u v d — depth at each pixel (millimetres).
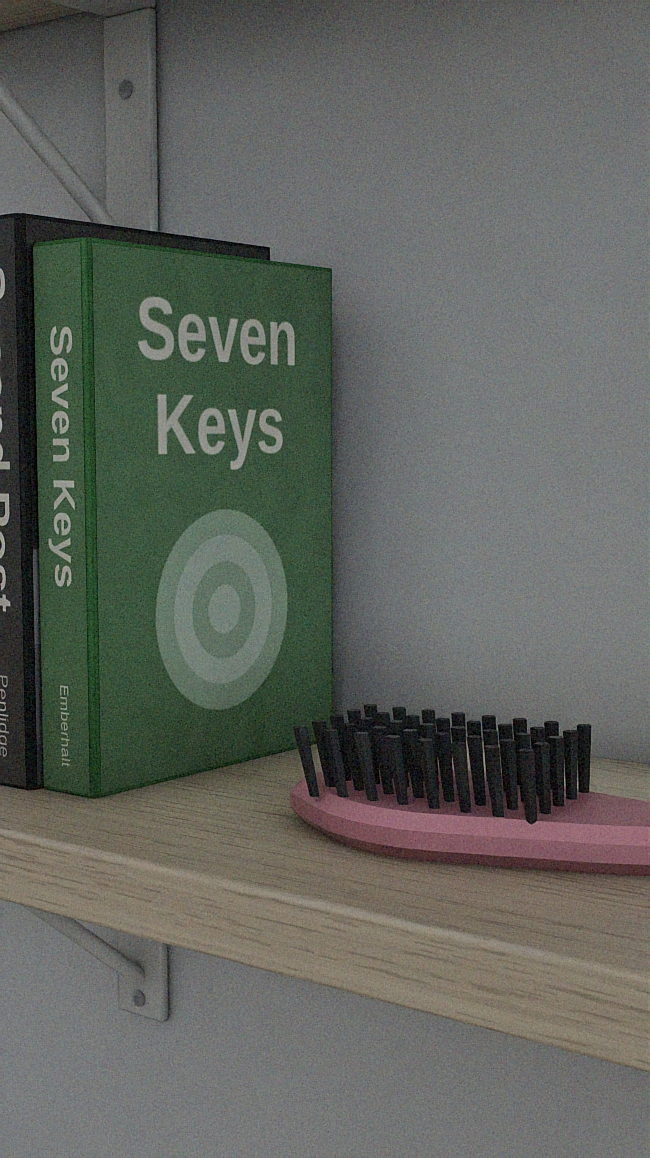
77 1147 762
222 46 654
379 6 605
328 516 592
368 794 446
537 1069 598
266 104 643
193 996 706
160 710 527
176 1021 714
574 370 566
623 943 362
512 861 423
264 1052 683
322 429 586
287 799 505
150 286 513
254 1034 685
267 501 564
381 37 606
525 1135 603
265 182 646
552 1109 595
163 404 520
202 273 531
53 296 499
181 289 524
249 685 562
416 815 431
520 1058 602
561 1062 591
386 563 623
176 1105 718
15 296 503
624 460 557
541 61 565
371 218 615
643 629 557
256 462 558
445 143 592
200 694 542
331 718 472
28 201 733
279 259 645
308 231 634
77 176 658
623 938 365
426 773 435
